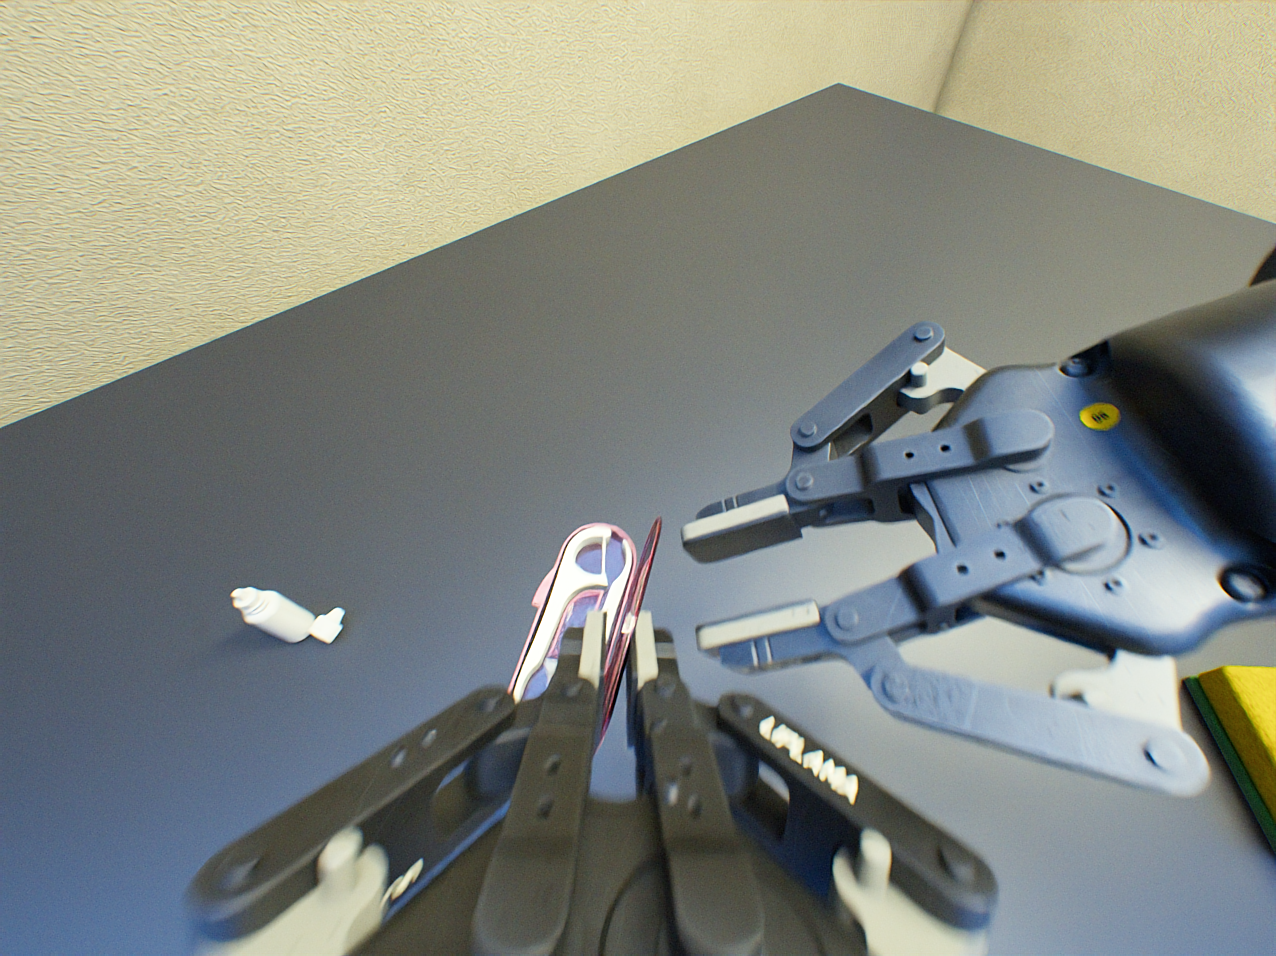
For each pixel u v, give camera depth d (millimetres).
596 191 776
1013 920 281
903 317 580
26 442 513
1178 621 109
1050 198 720
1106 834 301
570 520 439
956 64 1307
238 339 597
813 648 141
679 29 800
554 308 611
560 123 772
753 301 606
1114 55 1086
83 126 486
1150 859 294
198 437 509
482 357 565
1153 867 292
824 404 169
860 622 134
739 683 357
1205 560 111
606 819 91
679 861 75
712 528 167
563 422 505
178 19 483
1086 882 289
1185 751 99
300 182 617
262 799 326
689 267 651
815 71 1034
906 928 83
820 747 111
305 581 414
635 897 78
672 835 82
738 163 814
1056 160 784
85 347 585
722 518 167
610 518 439
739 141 860
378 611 397
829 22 980
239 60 524
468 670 368
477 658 373
